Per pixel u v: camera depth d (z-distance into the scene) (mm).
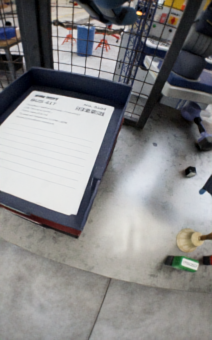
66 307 975
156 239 438
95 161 299
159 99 2164
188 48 441
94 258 396
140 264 398
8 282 1010
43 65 505
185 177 558
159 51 672
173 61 377
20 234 403
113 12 72
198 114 661
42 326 868
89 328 902
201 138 615
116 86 356
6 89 314
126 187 513
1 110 329
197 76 517
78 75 354
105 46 3160
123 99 384
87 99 389
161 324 942
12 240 391
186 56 470
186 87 553
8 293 964
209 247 434
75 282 1088
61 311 954
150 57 680
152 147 609
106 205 476
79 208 252
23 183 259
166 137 647
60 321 909
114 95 380
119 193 500
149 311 1002
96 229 437
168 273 388
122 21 82
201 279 380
